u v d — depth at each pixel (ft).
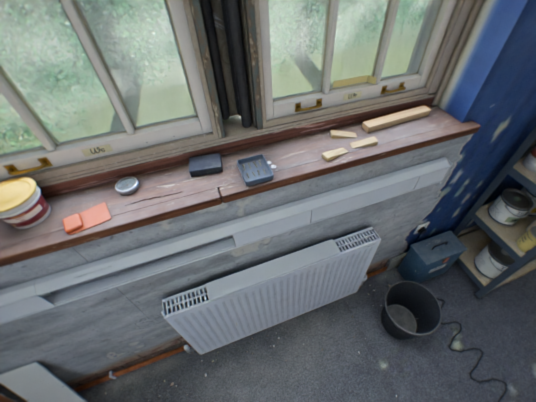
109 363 4.739
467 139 3.884
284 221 3.362
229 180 2.848
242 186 2.791
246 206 3.161
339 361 5.324
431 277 6.378
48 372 3.972
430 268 5.809
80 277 2.784
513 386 5.049
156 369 5.229
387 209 4.486
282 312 5.083
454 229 6.460
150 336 4.585
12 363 3.654
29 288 2.686
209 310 3.916
